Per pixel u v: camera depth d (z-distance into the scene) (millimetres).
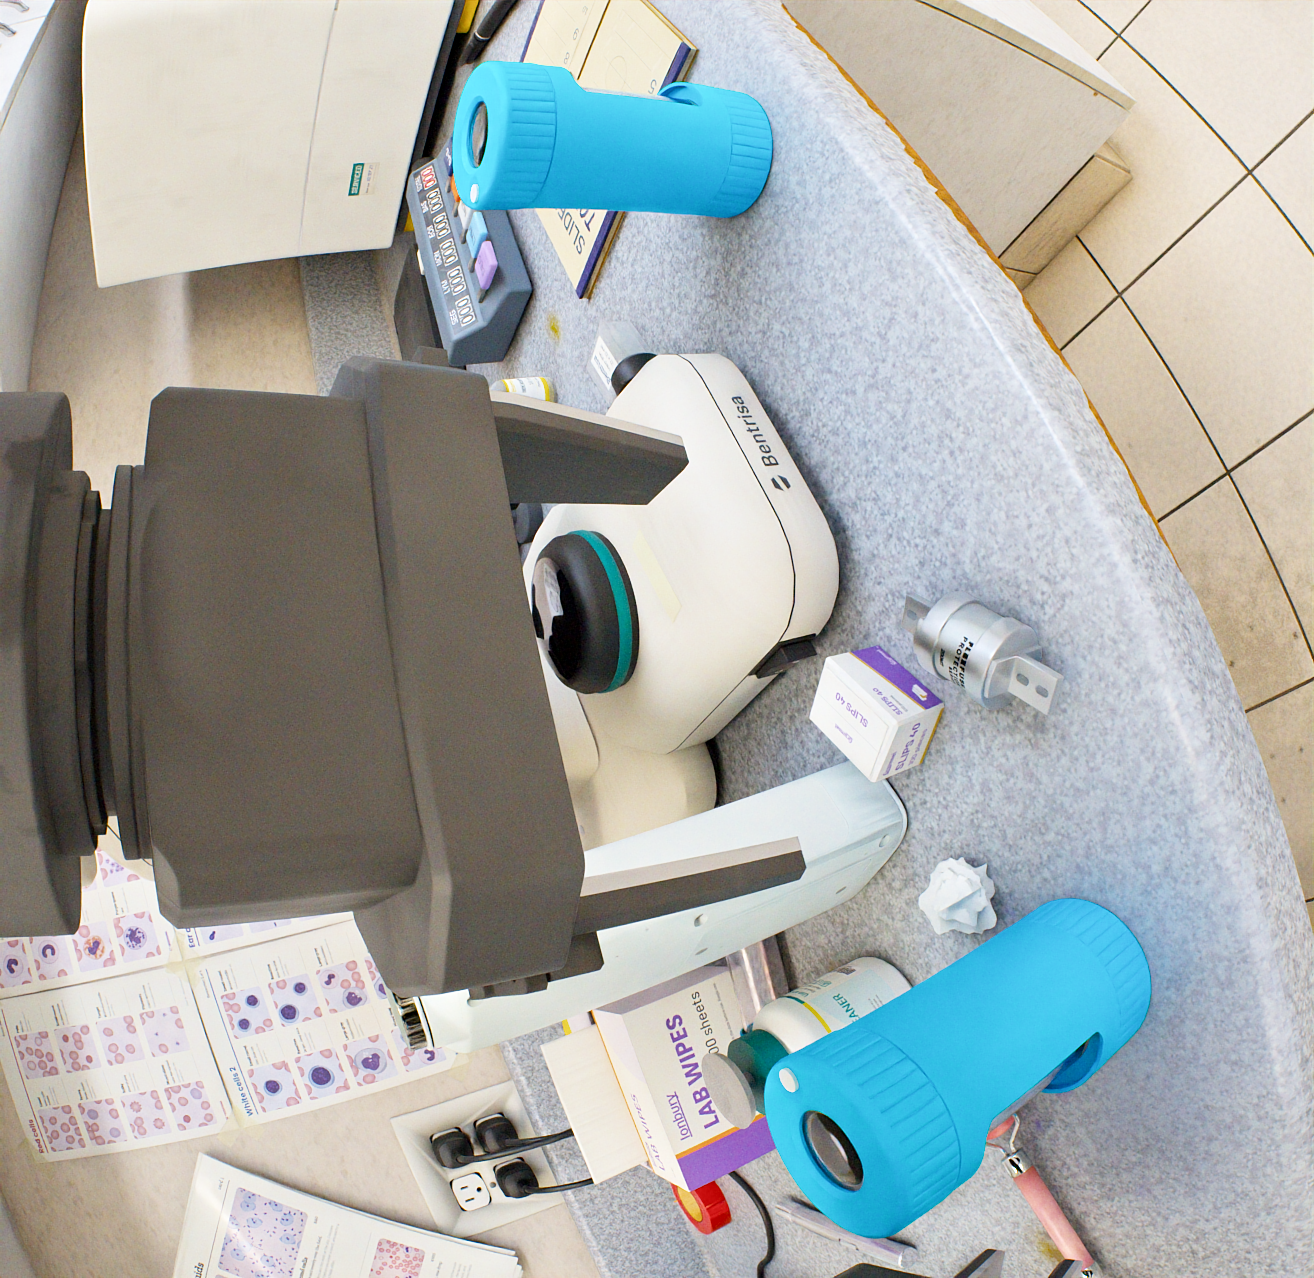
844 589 334
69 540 92
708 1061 321
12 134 516
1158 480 1027
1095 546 227
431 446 137
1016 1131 277
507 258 529
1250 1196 184
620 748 456
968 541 272
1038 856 267
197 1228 485
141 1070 538
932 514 284
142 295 809
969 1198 318
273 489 120
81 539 97
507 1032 274
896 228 263
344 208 681
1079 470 230
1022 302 256
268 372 840
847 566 329
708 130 287
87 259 793
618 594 370
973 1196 316
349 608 121
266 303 872
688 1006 454
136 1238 468
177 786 96
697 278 373
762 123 298
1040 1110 276
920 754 306
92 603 96
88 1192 467
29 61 512
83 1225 449
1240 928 196
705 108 285
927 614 262
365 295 904
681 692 363
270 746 106
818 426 326
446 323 558
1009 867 280
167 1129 526
